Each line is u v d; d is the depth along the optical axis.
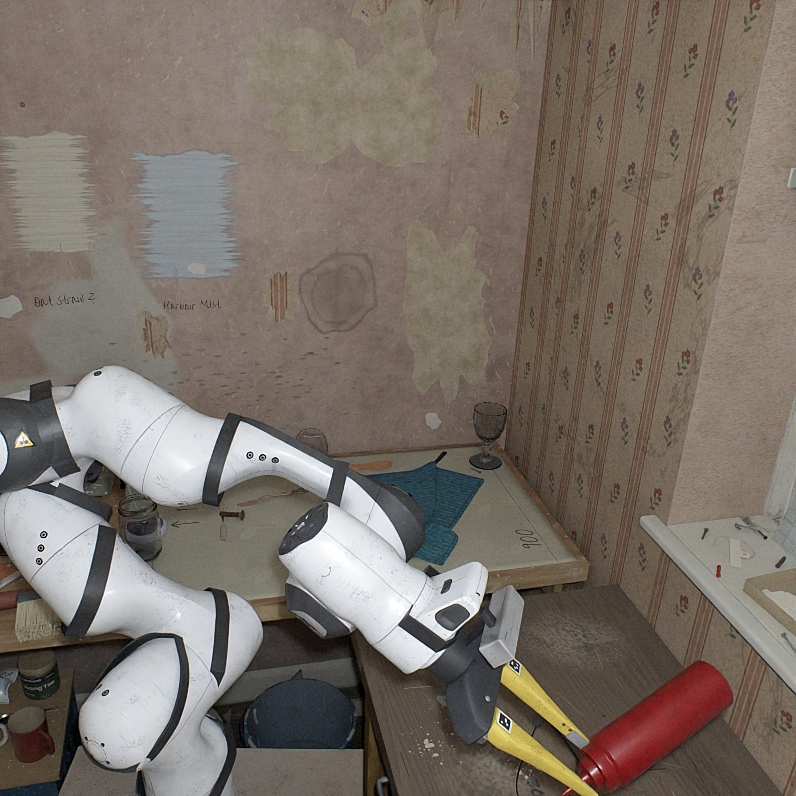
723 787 1.102
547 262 1.778
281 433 0.882
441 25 1.641
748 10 1.077
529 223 1.863
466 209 1.820
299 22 1.574
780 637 1.102
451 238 1.841
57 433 0.828
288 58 1.596
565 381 1.725
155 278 1.714
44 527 0.877
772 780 1.124
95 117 1.555
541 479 1.886
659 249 1.334
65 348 1.729
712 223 1.189
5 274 1.635
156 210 1.656
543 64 1.725
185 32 1.532
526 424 1.957
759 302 1.218
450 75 1.688
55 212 1.609
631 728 0.779
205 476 0.834
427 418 2.025
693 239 1.238
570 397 1.705
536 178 1.808
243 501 1.753
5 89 1.496
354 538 0.742
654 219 1.343
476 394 2.031
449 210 1.812
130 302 1.722
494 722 0.732
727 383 1.268
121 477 0.851
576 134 1.602
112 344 1.751
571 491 1.728
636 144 1.383
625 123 1.414
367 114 1.679
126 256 1.680
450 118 1.725
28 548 0.872
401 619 0.732
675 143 1.268
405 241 1.817
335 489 0.861
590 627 1.410
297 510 1.728
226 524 1.665
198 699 0.864
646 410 1.406
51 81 1.510
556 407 1.779
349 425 1.979
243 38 1.561
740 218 1.148
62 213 1.613
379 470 1.909
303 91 1.629
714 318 1.210
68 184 1.593
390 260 1.827
